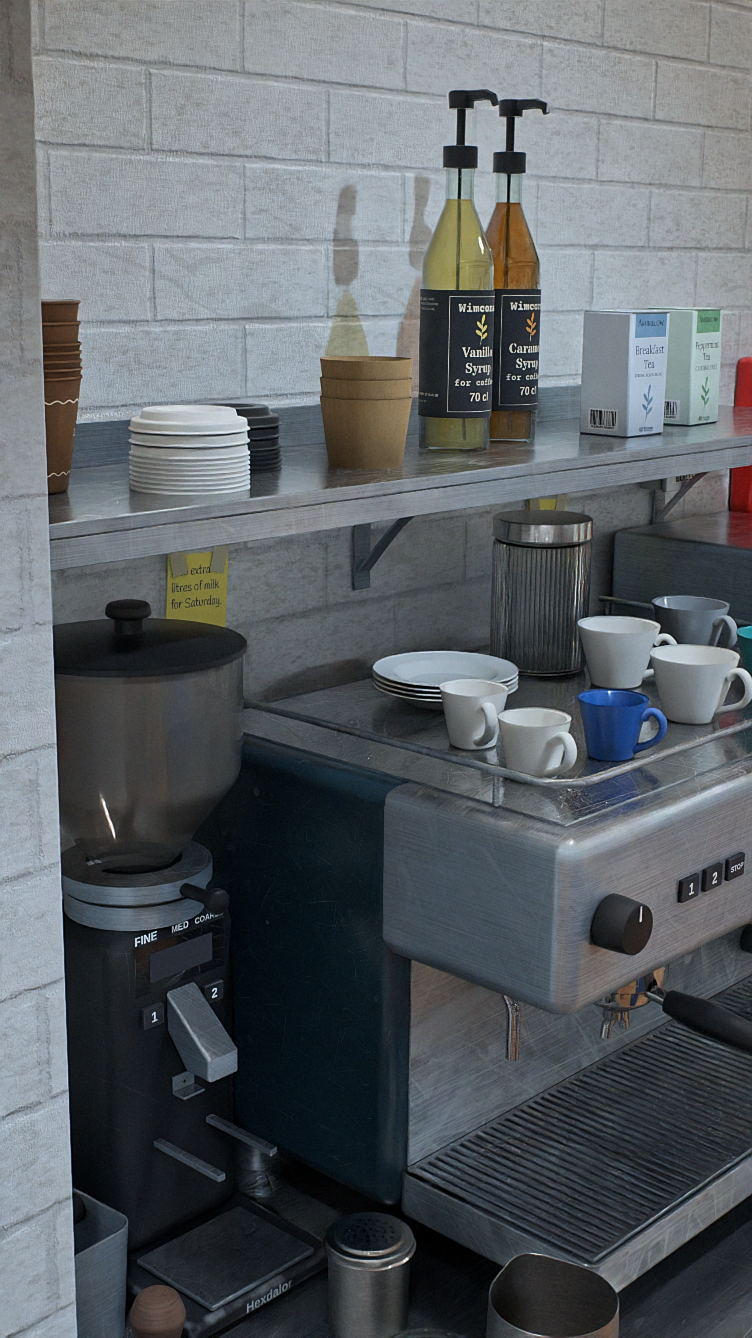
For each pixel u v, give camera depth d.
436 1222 1.466
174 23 1.508
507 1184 1.529
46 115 1.427
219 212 1.582
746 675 1.584
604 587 2.147
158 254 1.538
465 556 1.933
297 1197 1.636
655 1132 1.562
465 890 1.364
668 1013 1.482
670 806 1.386
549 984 1.319
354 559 1.792
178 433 1.332
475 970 1.371
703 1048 1.727
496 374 1.722
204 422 1.342
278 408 1.672
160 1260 1.469
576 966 1.314
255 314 1.637
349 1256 1.393
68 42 1.431
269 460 1.490
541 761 1.411
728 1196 1.500
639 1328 1.442
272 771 1.503
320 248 1.685
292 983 1.530
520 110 1.687
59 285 1.466
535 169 1.908
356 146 1.698
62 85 1.434
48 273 1.455
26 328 0.941
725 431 1.898
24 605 0.972
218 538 1.312
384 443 1.518
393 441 1.523
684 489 2.164
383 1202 1.502
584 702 1.478
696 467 1.794
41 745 0.998
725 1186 1.493
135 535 1.251
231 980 1.515
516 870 1.323
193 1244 1.493
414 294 1.797
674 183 2.110
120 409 1.537
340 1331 1.416
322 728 1.579
